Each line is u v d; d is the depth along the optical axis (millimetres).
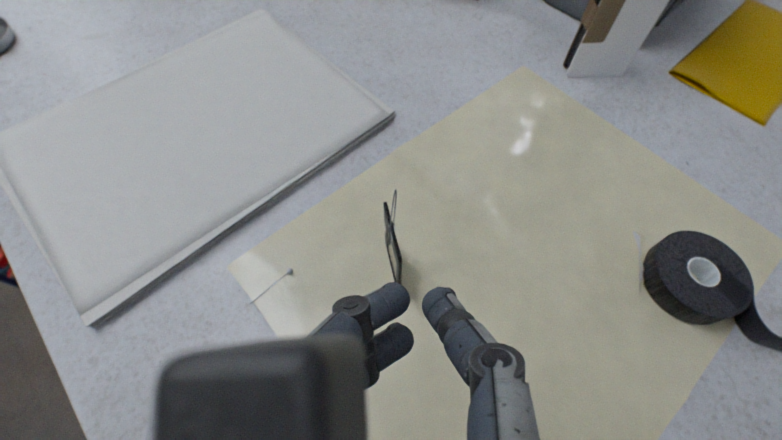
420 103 481
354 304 165
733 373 333
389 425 306
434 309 180
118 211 379
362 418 53
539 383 324
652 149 454
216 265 369
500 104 482
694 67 523
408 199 410
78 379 317
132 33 531
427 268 372
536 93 494
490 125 465
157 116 440
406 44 535
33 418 1086
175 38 528
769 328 353
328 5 574
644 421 312
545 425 309
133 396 312
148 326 339
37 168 401
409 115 470
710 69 523
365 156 438
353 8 572
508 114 474
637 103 491
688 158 449
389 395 317
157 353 329
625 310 357
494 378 131
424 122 465
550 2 582
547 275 369
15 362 1156
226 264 370
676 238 366
